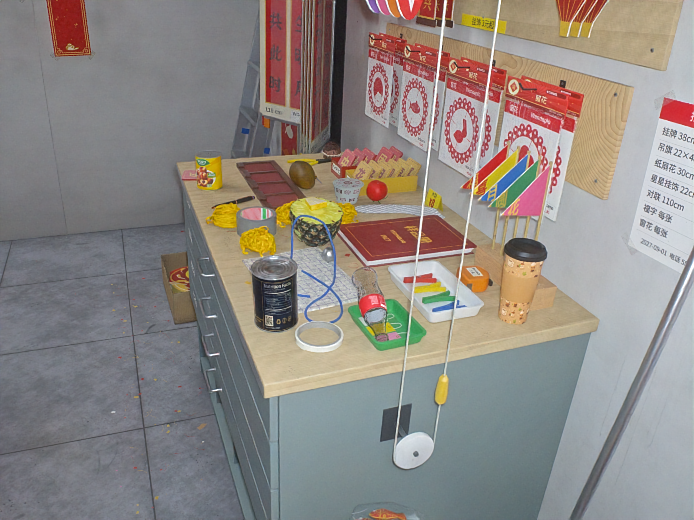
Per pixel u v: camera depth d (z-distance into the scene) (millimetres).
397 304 1195
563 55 1238
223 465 1946
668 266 1051
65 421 2082
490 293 1303
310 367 1036
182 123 3404
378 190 1710
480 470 1326
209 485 1868
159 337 2575
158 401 2207
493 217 1552
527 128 1254
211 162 1738
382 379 1094
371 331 1137
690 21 951
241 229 1485
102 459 1936
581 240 1257
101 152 3313
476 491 1357
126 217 3524
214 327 1635
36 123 3126
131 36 3111
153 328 2633
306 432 1084
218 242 1462
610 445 1094
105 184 3397
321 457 1127
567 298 1300
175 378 2333
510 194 1149
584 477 1329
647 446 1145
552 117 1177
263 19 2655
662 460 1113
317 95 2234
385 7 963
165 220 3619
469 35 1551
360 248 1414
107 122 3255
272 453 1083
